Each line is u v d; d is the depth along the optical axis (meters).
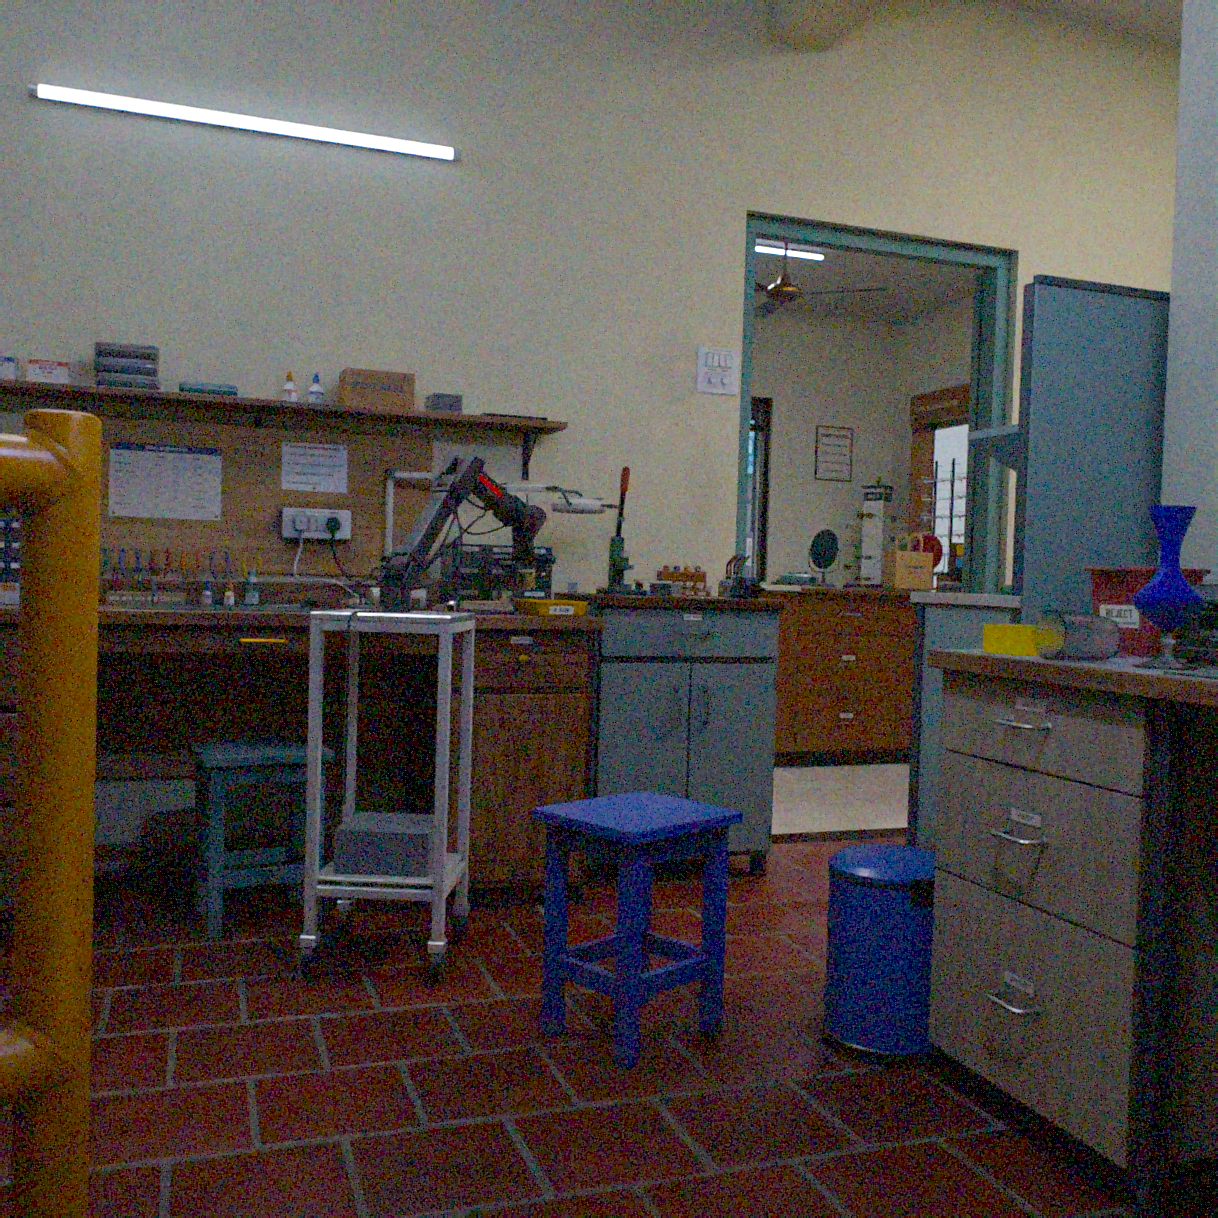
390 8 3.517
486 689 3.139
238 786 3.456
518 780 3.156
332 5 3.460
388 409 3.373
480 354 3.650
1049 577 2.240
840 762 5.895
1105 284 2.252
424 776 3.313
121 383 3.154
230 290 3.395
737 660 3.535
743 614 3.514
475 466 2.878
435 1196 1.700
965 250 4.283
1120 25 4.379
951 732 2.095
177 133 3.330
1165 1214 1.710
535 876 3.186
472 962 2.728
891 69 4.104
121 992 2.470
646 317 3.831
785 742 5.717
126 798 3.353
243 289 3.407
